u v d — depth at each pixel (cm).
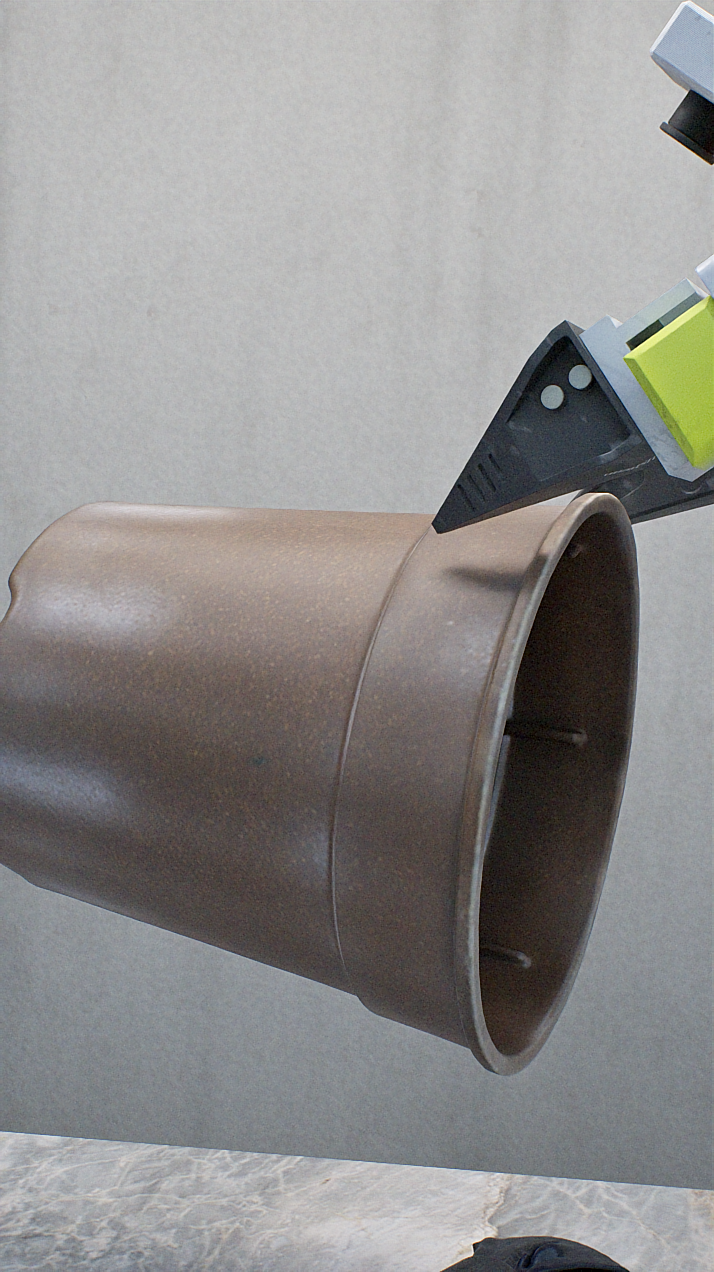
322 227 83.8
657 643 85.3
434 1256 59.0
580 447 38.3
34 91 83.9
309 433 85.2
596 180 82.5
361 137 83.1
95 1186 62.6
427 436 84.8
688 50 40.3
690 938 87.3
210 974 89.5
